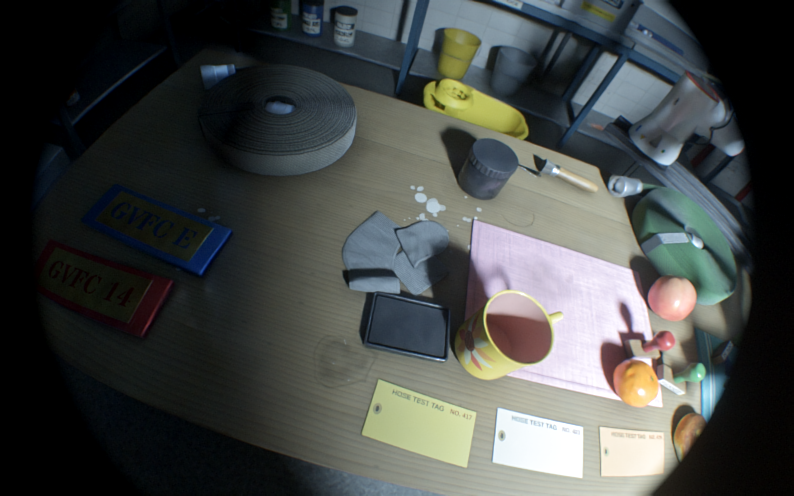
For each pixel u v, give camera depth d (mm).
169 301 383
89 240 400
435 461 344
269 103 564
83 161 468
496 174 529
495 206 588
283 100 590
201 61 673
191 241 419
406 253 479
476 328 358
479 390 398
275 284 425
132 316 351
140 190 461
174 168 496
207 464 879
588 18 1496
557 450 370
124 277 373
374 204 535
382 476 326
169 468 844
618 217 647
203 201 473
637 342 457
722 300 582
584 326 477
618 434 392
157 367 339
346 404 361
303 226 483
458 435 363
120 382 319
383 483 950
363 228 500
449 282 479
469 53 1910
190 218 440
